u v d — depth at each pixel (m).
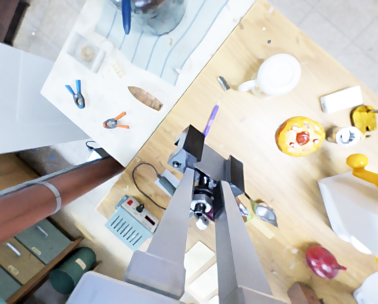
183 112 0.503
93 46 0.532
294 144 0.440
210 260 0.583
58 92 0.587
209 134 0.502
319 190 0.477
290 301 0.525
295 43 0.421
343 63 1.059
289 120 0.444
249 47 0.441
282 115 0.457
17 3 1.272
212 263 0.584
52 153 1.587
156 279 0.069
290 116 0.454
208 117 0.493
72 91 0.568
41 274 1.299
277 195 0.500
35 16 1.361
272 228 0.522
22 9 1.360
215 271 0.583
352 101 0.405
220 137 0.498
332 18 1.026
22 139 0.701
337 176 0.453
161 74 0.511
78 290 0.052
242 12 0.446
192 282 0.610
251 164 0.497
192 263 0.594
